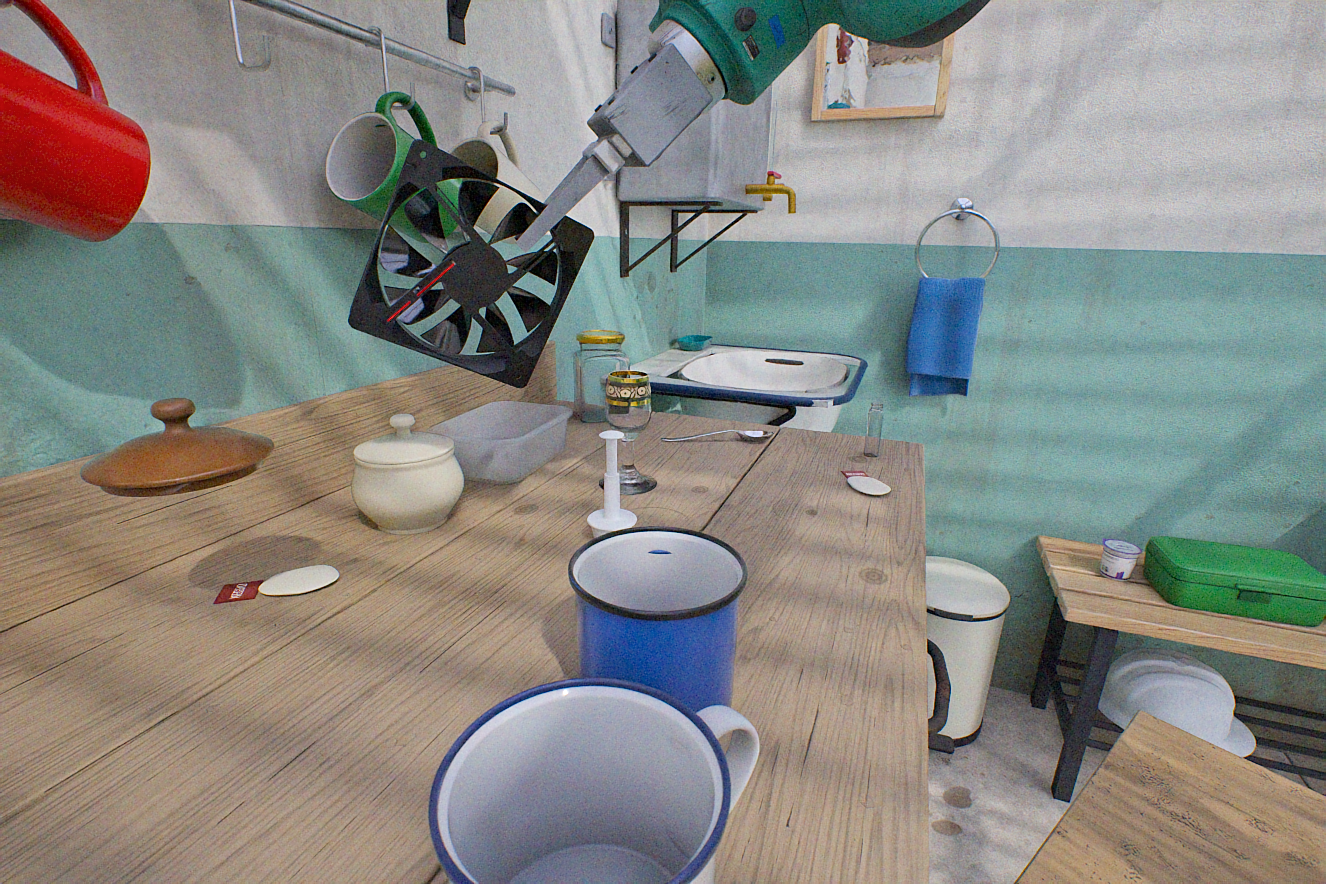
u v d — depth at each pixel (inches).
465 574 17.97
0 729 11.91
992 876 44.94
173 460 12.20
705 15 14.15
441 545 19.74
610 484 19.34
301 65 20.76
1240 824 18.92
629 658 11.13
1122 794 19.98
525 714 8.65
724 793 7.15
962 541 61.78
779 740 12.15
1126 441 54.22
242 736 11.94
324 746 11.76
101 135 12.80
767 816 10.51
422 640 14.97
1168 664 50.73
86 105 12.72
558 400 37.77
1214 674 49.76
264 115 19.84
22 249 14.80
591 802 9.54
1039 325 54.23
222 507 19.54
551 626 15.62
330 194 22.46
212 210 18.76
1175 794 19.99
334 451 23.25
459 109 27.96
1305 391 48.70
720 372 55.42
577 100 36.98
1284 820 19.06
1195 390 51.36
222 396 19.80
